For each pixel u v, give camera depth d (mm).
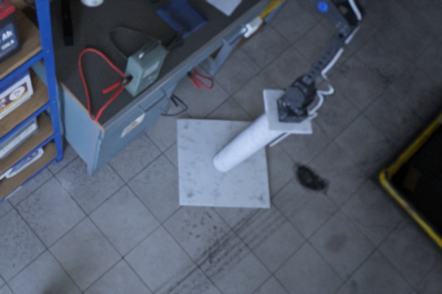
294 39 2508
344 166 2305
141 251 2191
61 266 2174
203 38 1549
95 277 2158
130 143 2176
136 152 2326
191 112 2386
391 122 2372
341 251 2186
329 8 1087
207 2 1589
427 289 2133
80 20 1568
